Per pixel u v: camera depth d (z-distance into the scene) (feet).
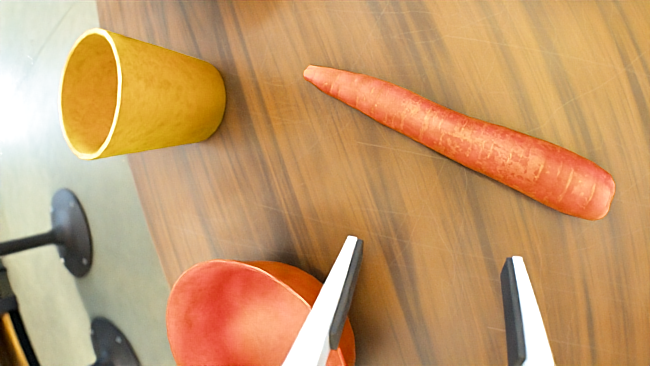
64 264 4.759
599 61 0.463
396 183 0.646
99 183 4.071
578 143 0.497
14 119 5.407
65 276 4.912
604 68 0.461
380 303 0.683
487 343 0.595
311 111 0.704
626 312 0.472
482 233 0.585
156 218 0.946
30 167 5.148
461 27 0.561
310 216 0.731
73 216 4.369
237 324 0.803
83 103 0.667
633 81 0.439
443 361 0.636
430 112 0.542
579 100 0.488
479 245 0.590
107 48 0.634
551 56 0.500
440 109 0.542
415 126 0.554
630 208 0.463
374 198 0.667
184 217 0.893
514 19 0.518
